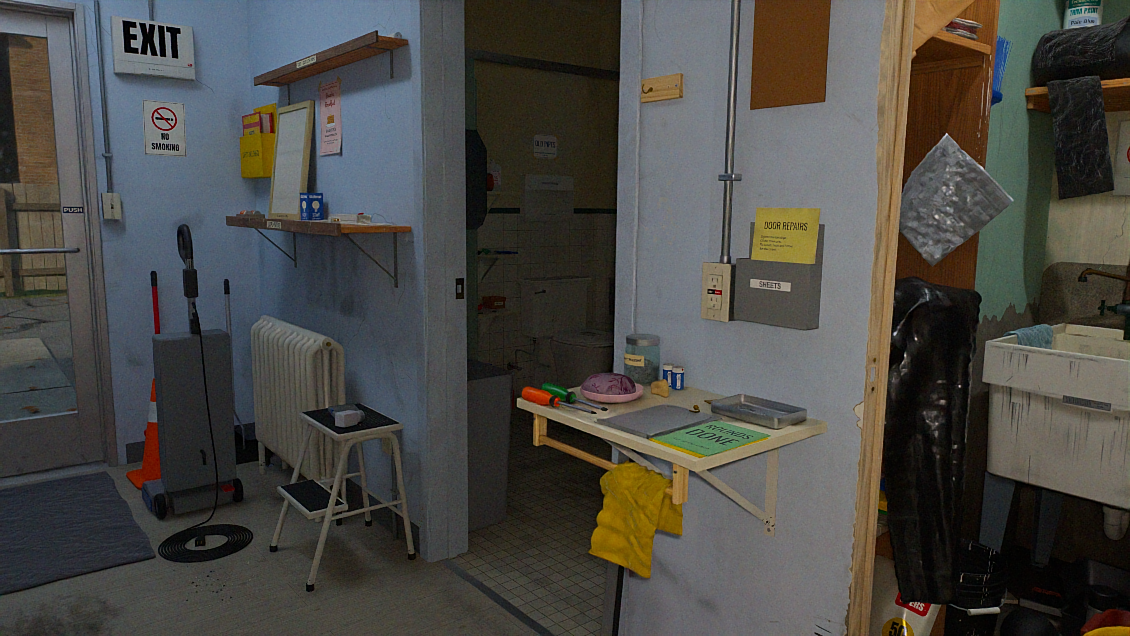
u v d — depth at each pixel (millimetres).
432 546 2682
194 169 3687
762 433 1317
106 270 3507
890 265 1329
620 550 1323
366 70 2777
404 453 2790
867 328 1328
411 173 2575
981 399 2538
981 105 1776
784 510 1499
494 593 2475
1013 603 2453
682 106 1619
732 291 1514
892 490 1670
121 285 3552
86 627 2258
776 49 1403
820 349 1407
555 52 4931
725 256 1530
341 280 3112
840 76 1332
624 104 1736
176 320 3717
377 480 2996
